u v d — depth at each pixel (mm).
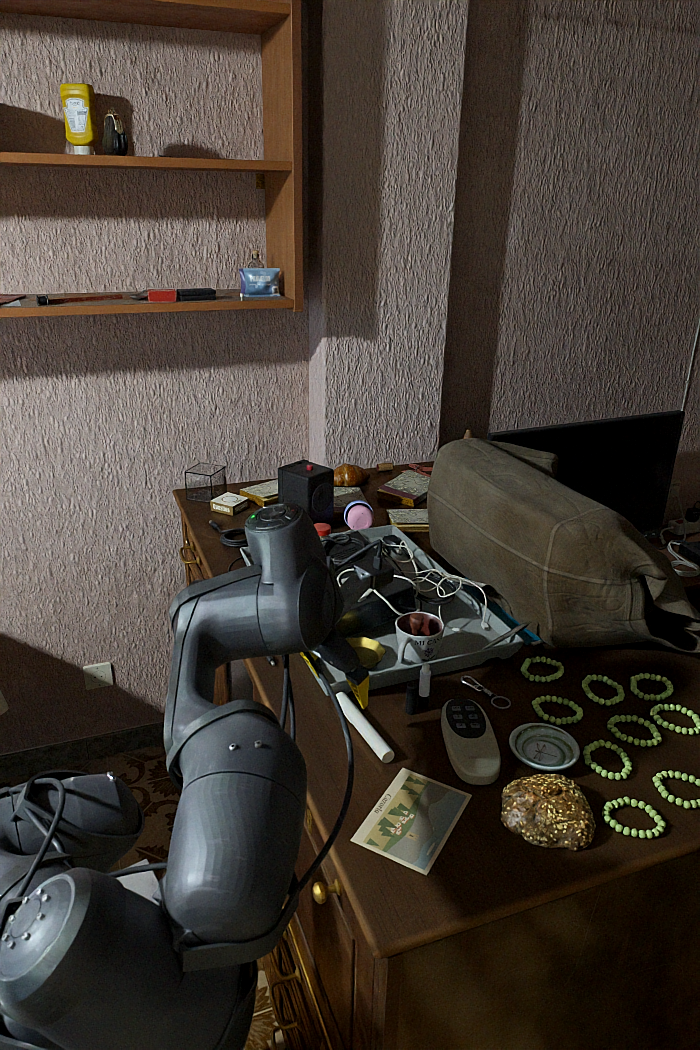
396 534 1698
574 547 1197
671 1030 1111
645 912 956
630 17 2071
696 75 2207
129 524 2126
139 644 2283
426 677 1136
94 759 2367
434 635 1204
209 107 1796
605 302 2398
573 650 1315
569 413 2516
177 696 750
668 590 1235
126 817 854
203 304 1724
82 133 1661
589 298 2371
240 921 559
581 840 908
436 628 1258
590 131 2158
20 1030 573
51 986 503
